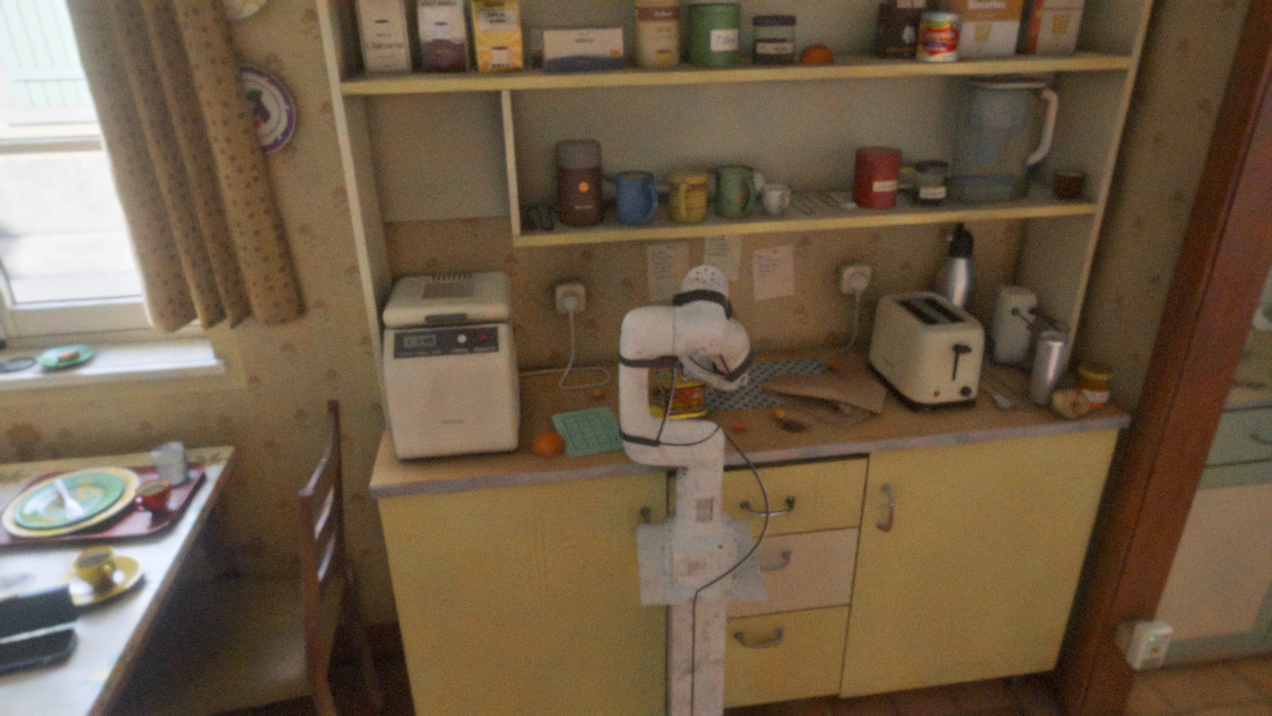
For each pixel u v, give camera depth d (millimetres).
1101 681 2043
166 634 1792
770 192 1713
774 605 1876
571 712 1923
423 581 1705
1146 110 1715
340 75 1483
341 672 2285
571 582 1763
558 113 1777
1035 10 1701
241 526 2102
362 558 2196
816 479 1743
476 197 1827
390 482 1591
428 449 1632
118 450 1967
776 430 1747
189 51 1537
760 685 1977
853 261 2041
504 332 1623
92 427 1933
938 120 1908
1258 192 1523
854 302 2090
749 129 1853
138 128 1633
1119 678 2049
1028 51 1735
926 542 1863
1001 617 2000
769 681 1976
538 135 1790
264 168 1711
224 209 1744
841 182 1937
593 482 1664
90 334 1982
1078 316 1912
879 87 1856
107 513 1655
